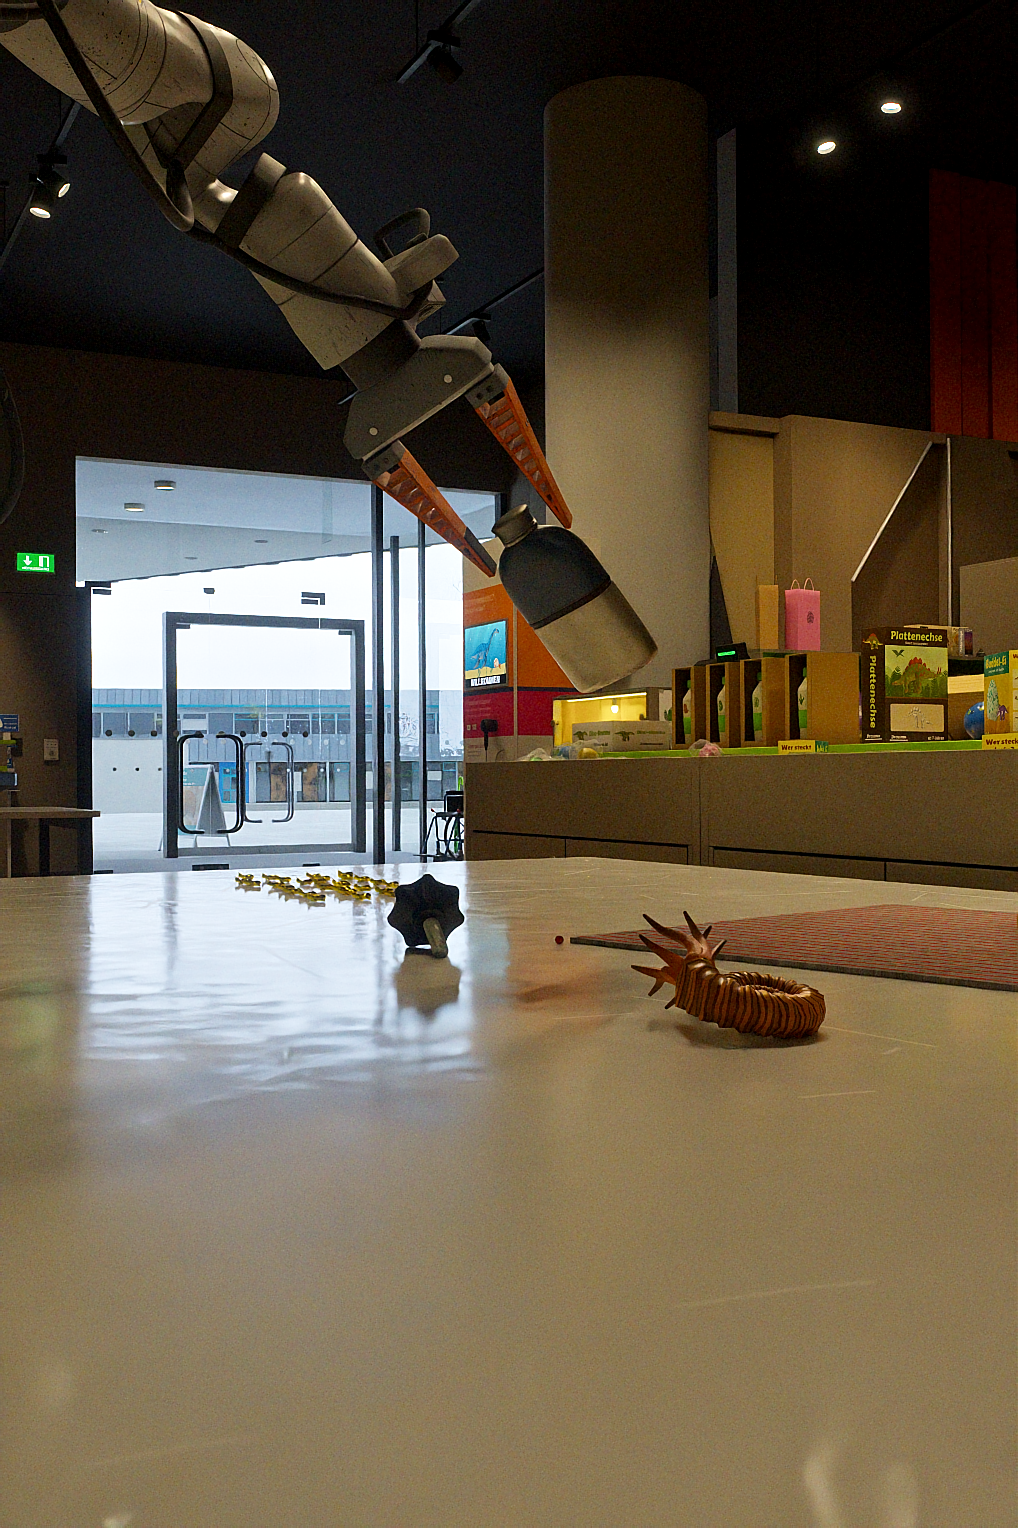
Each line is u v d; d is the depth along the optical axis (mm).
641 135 8131
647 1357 339
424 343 1035
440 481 14817
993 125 8787
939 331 9399
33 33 809
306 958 1089
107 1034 771
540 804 2874
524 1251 415
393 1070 672
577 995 897
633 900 1575
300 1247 420
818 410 9032
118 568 20422
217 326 12607
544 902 1557
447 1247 419
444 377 1032
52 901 1609
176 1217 449
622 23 7568
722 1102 602
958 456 9019
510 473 15109
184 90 896
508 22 7550
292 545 18491
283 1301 377
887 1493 274
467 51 7850
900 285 9320
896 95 7010
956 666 8695
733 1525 263
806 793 2150
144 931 1288
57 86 855
